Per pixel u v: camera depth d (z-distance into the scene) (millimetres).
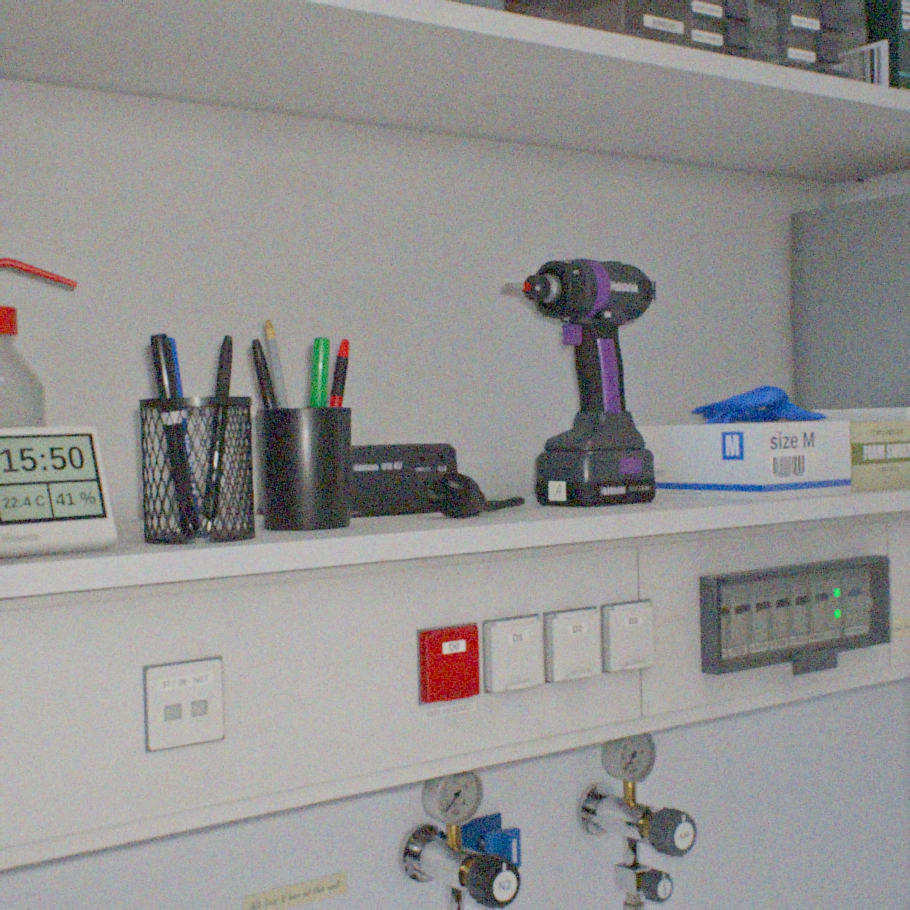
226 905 1130
